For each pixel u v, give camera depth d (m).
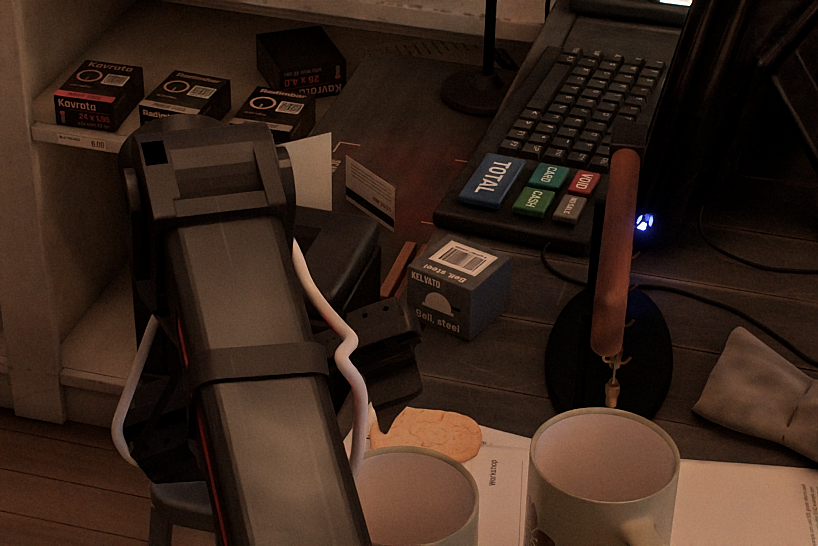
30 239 2.563
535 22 2.117
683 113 1.455
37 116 2.485
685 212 1.524
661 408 1.363
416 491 1.139
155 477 0.926
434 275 1.422
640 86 1.780
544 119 1.712
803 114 1.522
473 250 1.456
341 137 1.978
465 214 1.570
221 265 0.729
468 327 1.426
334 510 0.652
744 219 1.607
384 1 2.161
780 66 1.521
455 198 1.594
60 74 2.598
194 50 2.676
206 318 0.709
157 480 0.926
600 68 1.811
